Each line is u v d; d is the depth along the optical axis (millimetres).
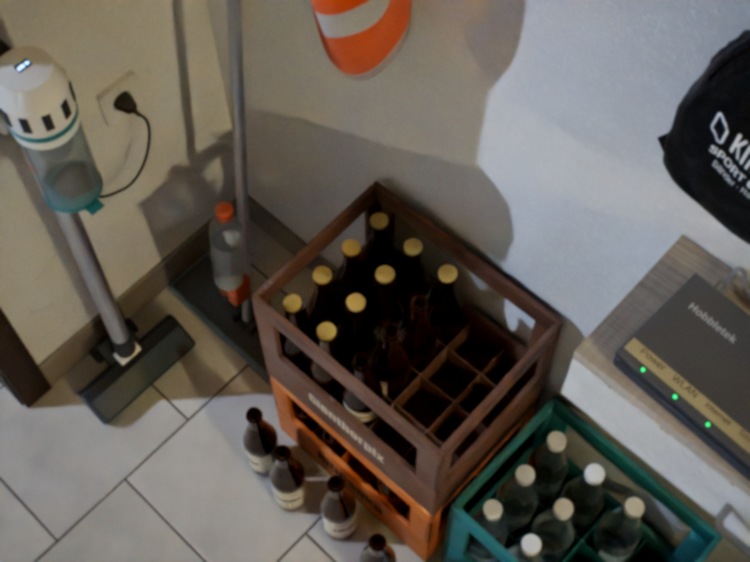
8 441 2250
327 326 1751
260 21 1832
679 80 1193
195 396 2296
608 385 1292
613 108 1307
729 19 1084
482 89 1484
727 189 1080
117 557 2128
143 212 2191
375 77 1675
